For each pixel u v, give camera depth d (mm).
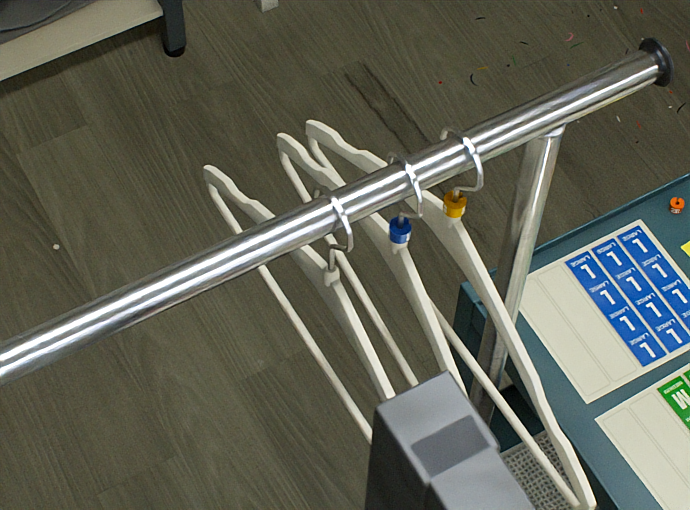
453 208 1013
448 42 2964
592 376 1567
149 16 2809
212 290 2641
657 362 1578
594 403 1551
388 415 574
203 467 2456
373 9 3008
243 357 2569
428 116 2862
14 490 2427
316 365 2563
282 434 2491
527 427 1921
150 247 2688
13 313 2608
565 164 2806
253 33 2967
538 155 1011
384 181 940
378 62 2933
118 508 2414
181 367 2556
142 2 2821
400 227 1003
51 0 2797
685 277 1636
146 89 2885
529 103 978
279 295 1156
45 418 2499
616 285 1629
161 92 2881
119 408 2511
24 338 874
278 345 2583
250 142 2820
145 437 2483
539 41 2970
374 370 1002
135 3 2819
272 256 921
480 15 3004
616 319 1604
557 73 2926
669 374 1571
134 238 2697
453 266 2678
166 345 2579
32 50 2751
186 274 900
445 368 1019
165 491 2431
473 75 2919
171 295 898
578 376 1567
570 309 1611
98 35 2776
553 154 1013
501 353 1253
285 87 2894
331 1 3017
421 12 3006
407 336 2598
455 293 2647
